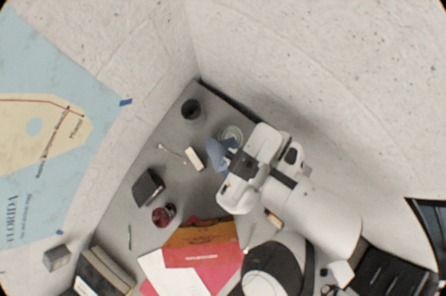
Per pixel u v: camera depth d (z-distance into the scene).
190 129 0.625
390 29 0.117
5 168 0.128
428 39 0.072
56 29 0.135
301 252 0.193
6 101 0.103
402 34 0.106
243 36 0.340
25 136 0.163
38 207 0.238
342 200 0.203
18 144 0.151
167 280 0.538
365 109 0.263
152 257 0.551
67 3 0.124
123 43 0.277
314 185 0.241
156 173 0.604
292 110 0.475
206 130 0.625
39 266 0.258
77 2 0.138
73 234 0.424
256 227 0.579
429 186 0.209
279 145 0.309
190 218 0.580
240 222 0.582
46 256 0.278
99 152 0.398
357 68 0.211
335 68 0.247
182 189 0.597
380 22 0.122
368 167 0.398
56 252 0.325
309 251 0.198
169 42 0.401
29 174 0.194
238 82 0.552
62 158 0.276
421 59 0.101
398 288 0.566
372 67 0.186
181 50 0.473
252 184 0.312
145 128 0.566
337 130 0.390
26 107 0.147
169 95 0.583
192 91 0.645
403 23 0.094
